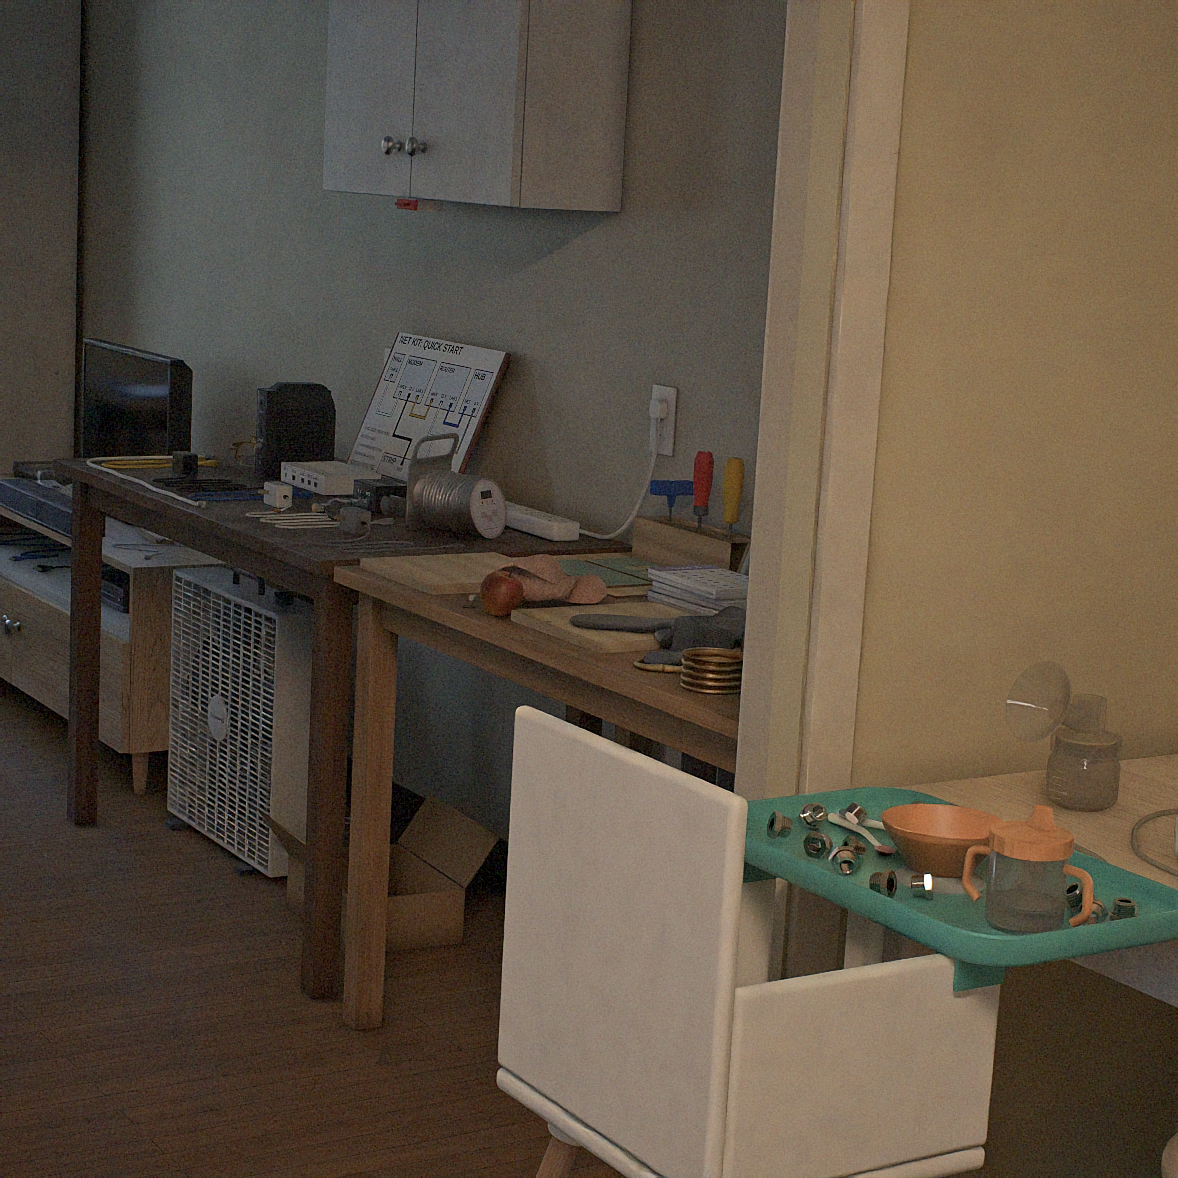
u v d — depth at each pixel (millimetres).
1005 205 2531
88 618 4769
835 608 2487
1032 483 2624
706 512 3813
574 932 2047
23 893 4375
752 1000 1884
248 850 4638
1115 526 2704
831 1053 1939
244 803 5056
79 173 6273
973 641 2619
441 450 4450
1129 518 2713
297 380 5210
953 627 2599
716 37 3829
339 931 3917
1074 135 2565
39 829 4783
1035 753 2700
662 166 3976
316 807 3864
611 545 4055
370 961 3773
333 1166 3273
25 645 5490
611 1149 2016
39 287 6223
